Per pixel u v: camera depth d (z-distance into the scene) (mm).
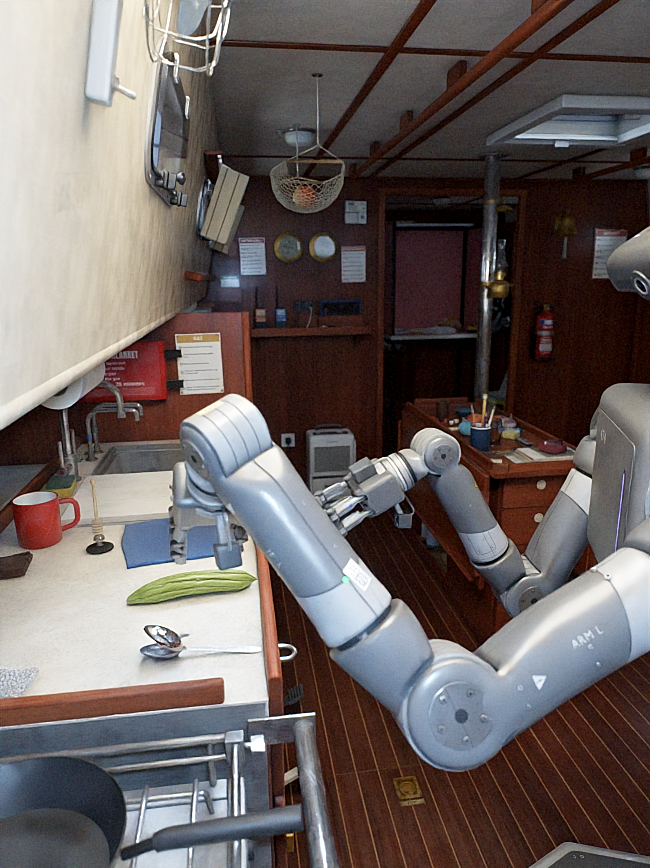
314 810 608
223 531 622
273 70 1762
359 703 2062
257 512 534
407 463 972
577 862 1215
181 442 554
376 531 3448
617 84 1927
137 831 583
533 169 3475
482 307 3187
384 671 521
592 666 536
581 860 1219
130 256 895
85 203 598
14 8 368
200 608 927
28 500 1174
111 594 971
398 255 5642
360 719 1988
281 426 3963
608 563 584
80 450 1789
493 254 3119
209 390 1877
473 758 514
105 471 1638
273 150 2876
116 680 763
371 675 525
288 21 1425
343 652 532
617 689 2118
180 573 954
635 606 545
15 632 869
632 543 598
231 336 1849
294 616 2594
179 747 652
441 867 1488
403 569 2999
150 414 1870
